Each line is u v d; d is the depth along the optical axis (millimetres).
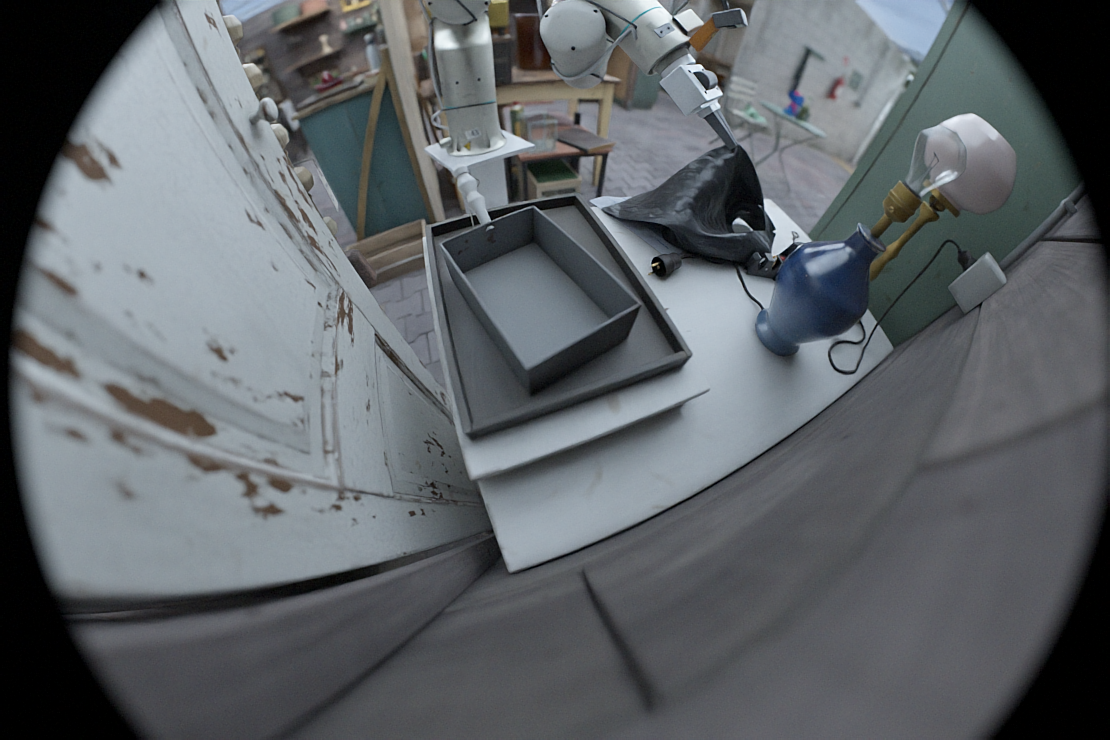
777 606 58
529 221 348
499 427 272
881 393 214
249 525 102
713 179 378
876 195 392
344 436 247
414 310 1262
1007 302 85
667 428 344
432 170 1198
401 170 1108
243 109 105
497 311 331
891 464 85
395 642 116
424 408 572
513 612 155
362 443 278
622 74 2440
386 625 118
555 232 324
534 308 335
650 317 342
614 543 259
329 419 234
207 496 81
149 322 61
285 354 187
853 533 66
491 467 267
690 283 449
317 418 222
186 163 68
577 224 411
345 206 1117
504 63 848
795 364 397
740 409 359
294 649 57
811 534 85
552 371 270
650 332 332
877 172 361
